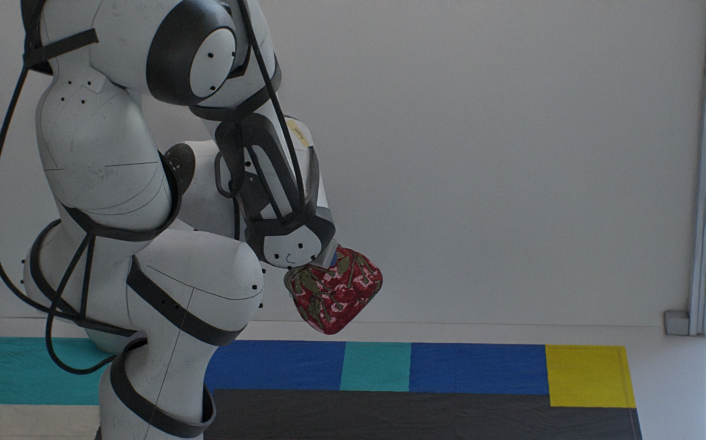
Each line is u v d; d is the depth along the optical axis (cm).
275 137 190.4
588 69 249.7
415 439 234.2
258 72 186.9
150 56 167.2
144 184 177.6
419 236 260.6
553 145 254.2
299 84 252.9
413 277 263.2
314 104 253.9
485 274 262.3
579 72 249.9
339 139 255.7
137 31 167.7
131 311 191.4
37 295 193.6
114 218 178.4
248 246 193.6
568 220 258.4
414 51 250.1
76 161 172.2
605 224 258.3
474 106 252.7
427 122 254.0
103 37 169.2
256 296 192.0
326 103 253.7
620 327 263.7
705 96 247.1
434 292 263.9
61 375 252.0
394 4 247.7
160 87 168.6
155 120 256.2
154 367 193.4
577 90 250.9
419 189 257.9
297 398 244.8
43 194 261.5
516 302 263.7
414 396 244.9
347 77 252.1
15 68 254.5
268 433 236.1
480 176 256.6
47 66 177.8
